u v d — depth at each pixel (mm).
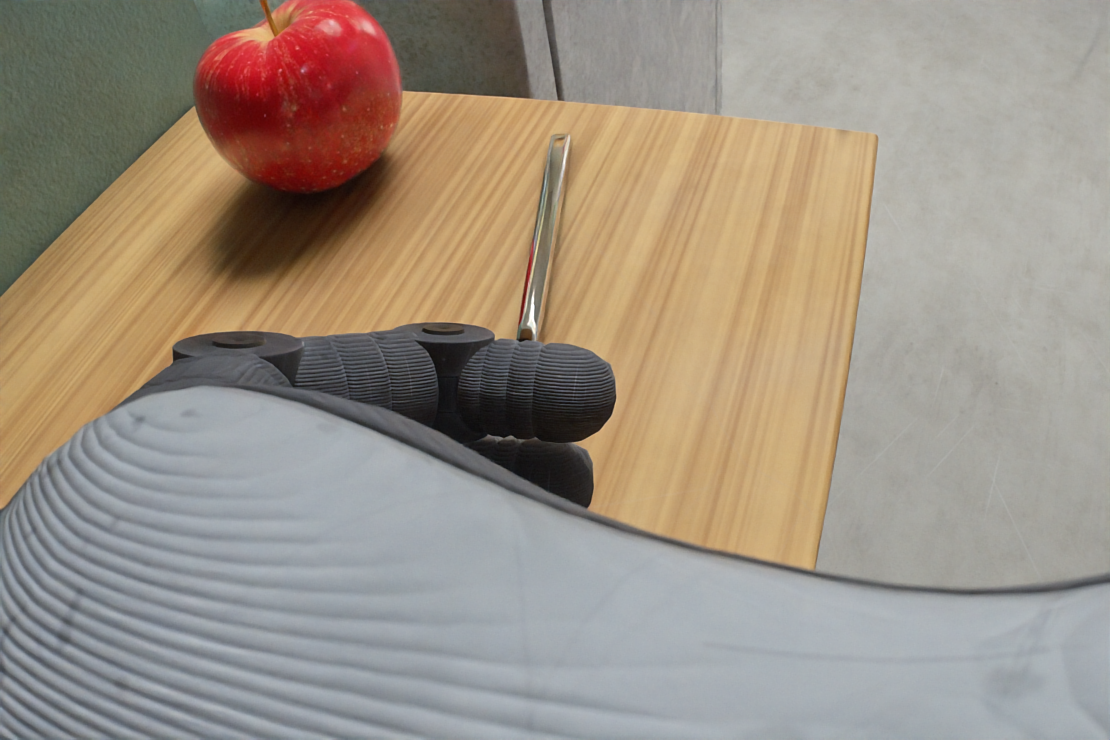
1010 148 1488
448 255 269
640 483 200
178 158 342
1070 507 979
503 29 451
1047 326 1184
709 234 258
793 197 265
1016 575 932
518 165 298
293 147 261
